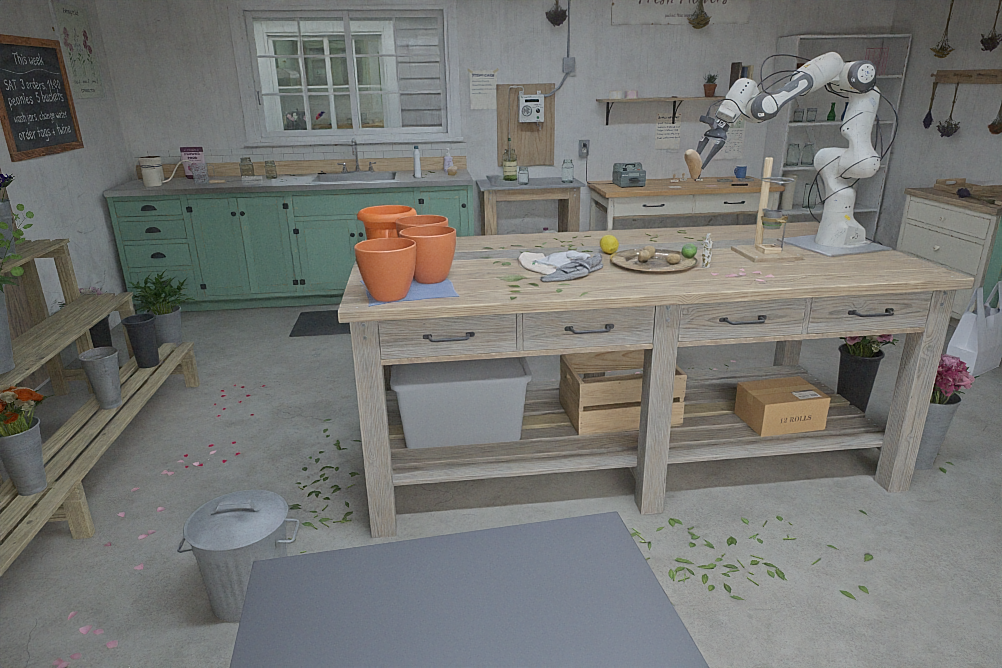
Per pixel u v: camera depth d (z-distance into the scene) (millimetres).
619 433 2796
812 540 2405
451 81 5064
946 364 2648
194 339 4381
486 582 1150
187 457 3001
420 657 1003
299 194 4655
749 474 2807
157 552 2396
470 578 1160
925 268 2461
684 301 2230
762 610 2095
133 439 3160
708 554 2343
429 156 5245
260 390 3642
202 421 3318
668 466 2874
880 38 5230
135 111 4887
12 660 1956
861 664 1898
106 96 4663
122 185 4712
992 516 2519
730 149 5513
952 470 2813
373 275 2108
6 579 2277
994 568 2256
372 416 2274
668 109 5346
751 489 2706
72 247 4138
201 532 2006
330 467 2902
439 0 4859
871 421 2852
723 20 5143
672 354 2329
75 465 2486
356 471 2873
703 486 2731
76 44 4311
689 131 5429
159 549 2412
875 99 2590
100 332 3815
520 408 2673
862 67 2505
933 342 2442
